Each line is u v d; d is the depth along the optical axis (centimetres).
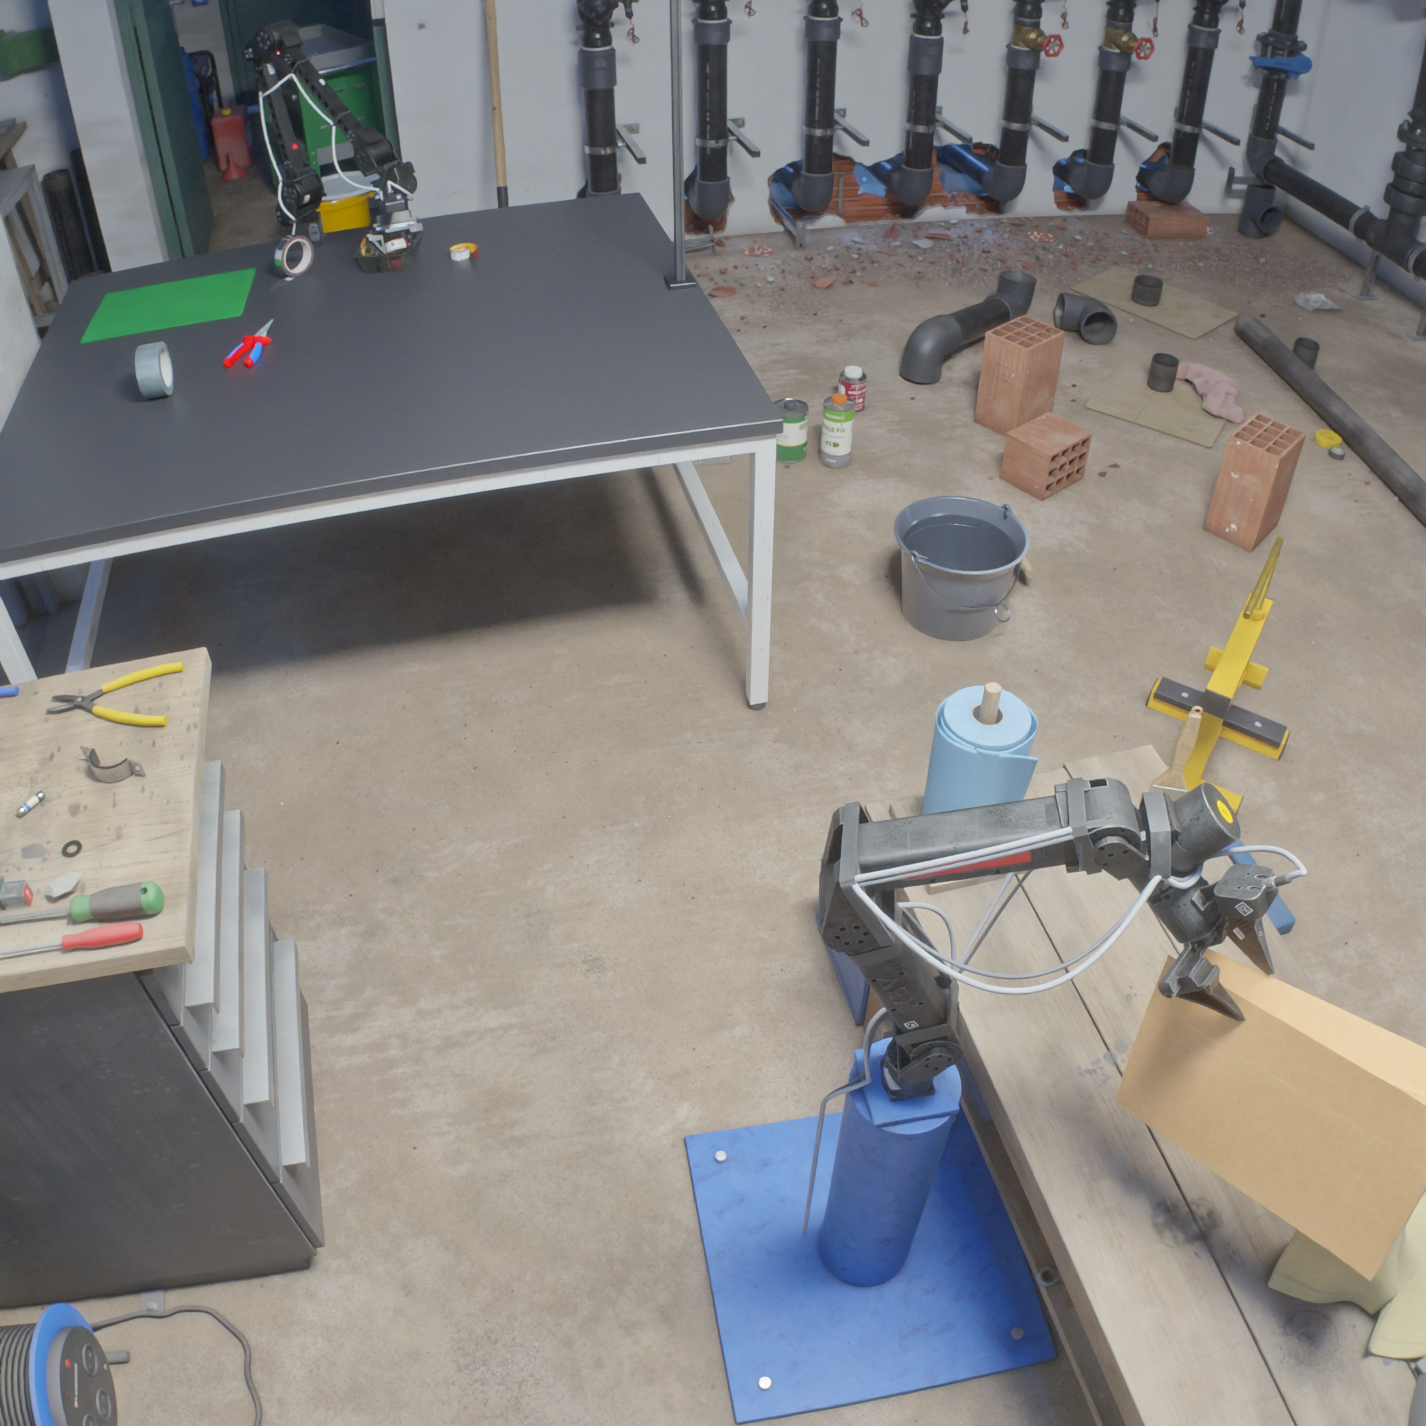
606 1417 158.1
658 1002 210.9
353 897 227.3
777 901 227.1
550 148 424.7
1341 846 234.7
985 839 107.2
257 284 268.0
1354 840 235.8
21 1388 129.7
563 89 410.3
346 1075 199.1
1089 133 469.0
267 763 253.4
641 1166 187.9
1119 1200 129.3
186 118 449.0
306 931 221.2
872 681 271.7
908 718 263.0
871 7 413.8
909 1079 132.9
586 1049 203.8
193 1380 158.7
